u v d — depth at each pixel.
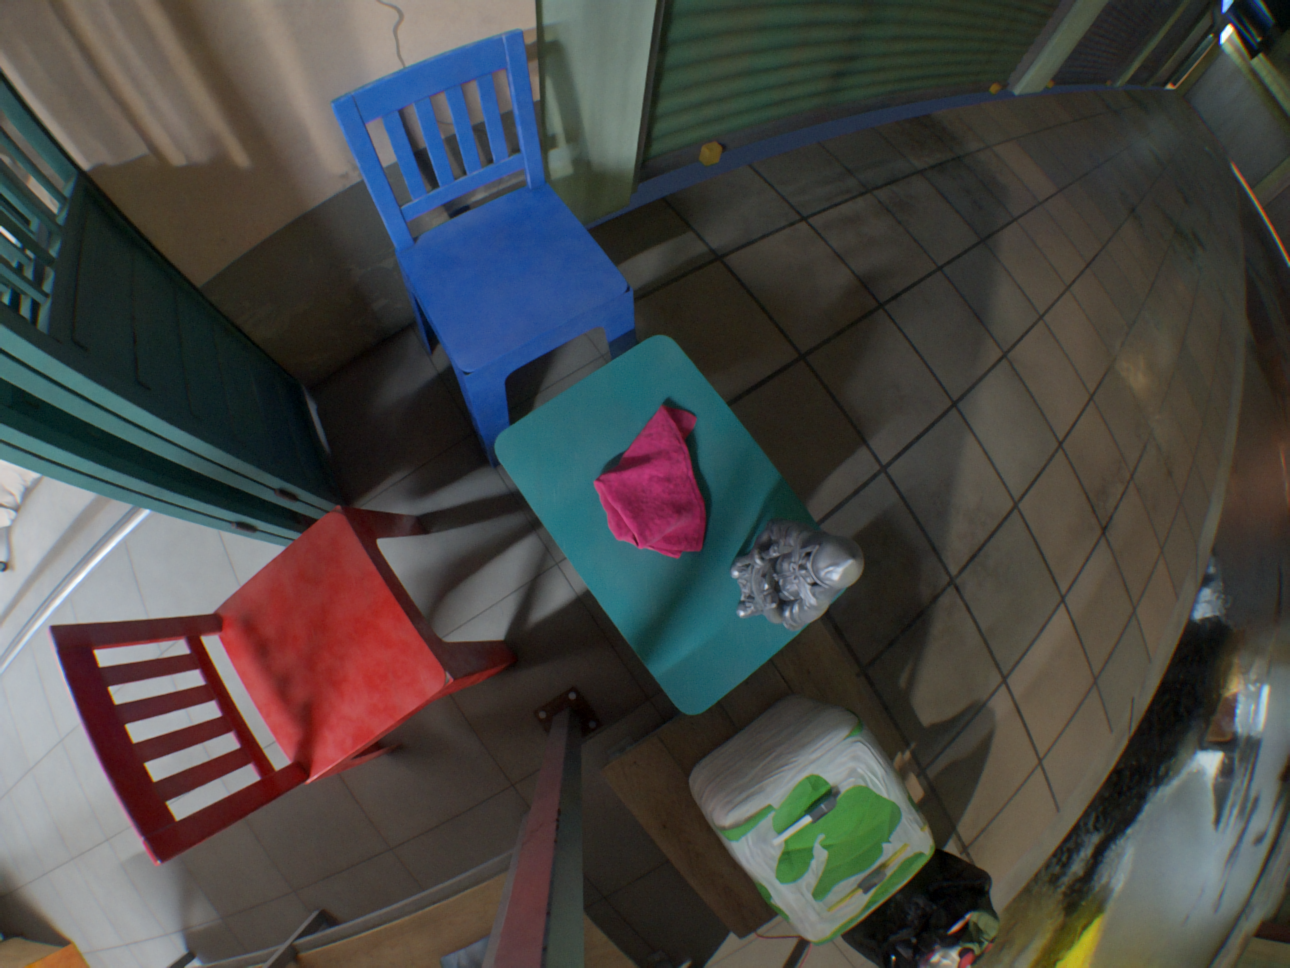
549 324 0.916
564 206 0.984
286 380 1.210
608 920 1.030
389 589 0.794
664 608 0.851
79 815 0.909
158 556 1.174
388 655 0.769
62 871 0.807
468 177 0.884
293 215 0.811
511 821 1.089
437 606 1.204
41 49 0.181
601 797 1.116
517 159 0.907
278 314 1.006
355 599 0.786
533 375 1.353
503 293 0.927
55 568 1.120
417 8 0.573
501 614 1.209
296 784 0.666
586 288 0.937
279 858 1.001
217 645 1.134
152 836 0.361
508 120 0.930
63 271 0.363
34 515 1.152
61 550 1.138
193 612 1.148
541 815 0.534
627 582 0.858
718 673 0.829
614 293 0.938
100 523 1.176
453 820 1.079
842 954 1.002
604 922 1.028
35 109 0.247
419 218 1.047
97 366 0.432
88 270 0.430
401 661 0.768
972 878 0.764
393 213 0.853
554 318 0.919
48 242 0.404
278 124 0.618
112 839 0.914
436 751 1.120
